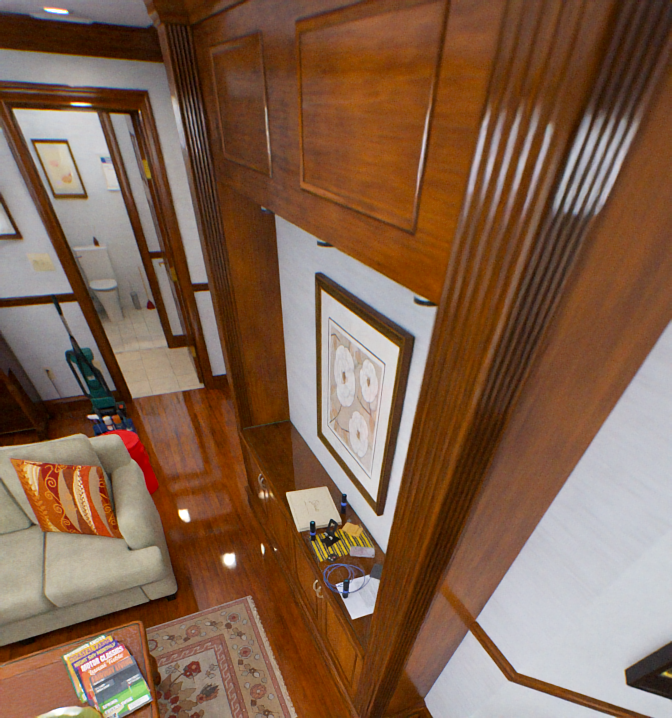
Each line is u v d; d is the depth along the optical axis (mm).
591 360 575
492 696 1392
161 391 4354
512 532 915
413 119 600
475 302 481
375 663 1390
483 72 480
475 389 528
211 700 2127
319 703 2146
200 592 2598
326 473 2264
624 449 706
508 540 940
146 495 2374
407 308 1138
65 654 1716
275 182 1115
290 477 2226
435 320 556
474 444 617
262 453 2367
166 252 3519
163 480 3343
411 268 710
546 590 990
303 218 1029
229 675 2224
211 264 1834
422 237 661
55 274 3207
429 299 692
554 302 475
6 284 3133
